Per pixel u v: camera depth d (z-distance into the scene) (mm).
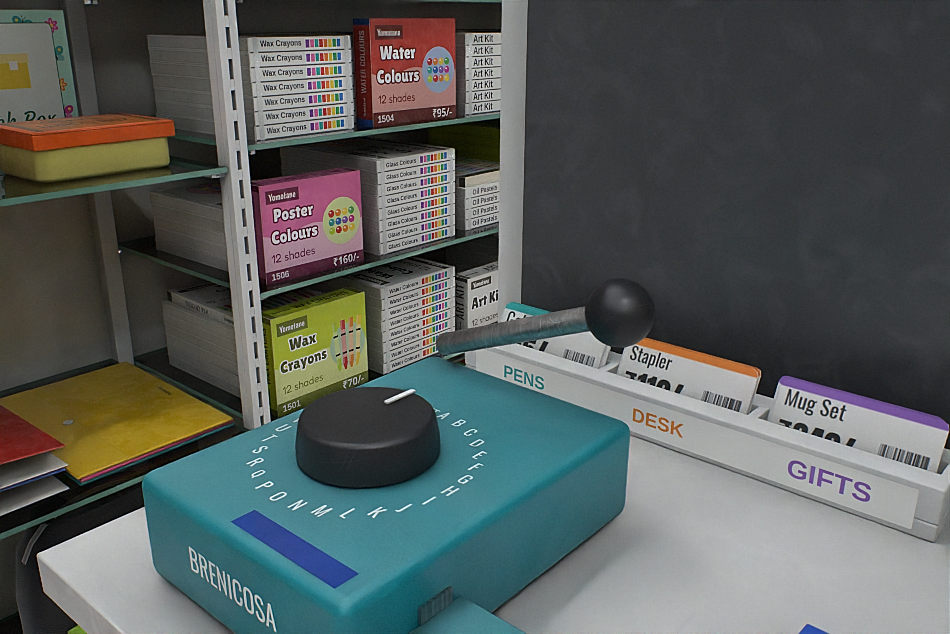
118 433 1247
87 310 1507
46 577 325
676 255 451
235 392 1430
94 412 1312
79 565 320
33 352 1451
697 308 450
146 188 1540
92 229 1481
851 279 394
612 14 440
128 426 1268
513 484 288
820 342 411
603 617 294
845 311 399
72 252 1464
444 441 317
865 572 318
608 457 323
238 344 1257
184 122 1321
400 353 1537
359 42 1348
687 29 416
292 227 1292
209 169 1137
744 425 379
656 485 376
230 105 1135
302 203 1296
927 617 294
